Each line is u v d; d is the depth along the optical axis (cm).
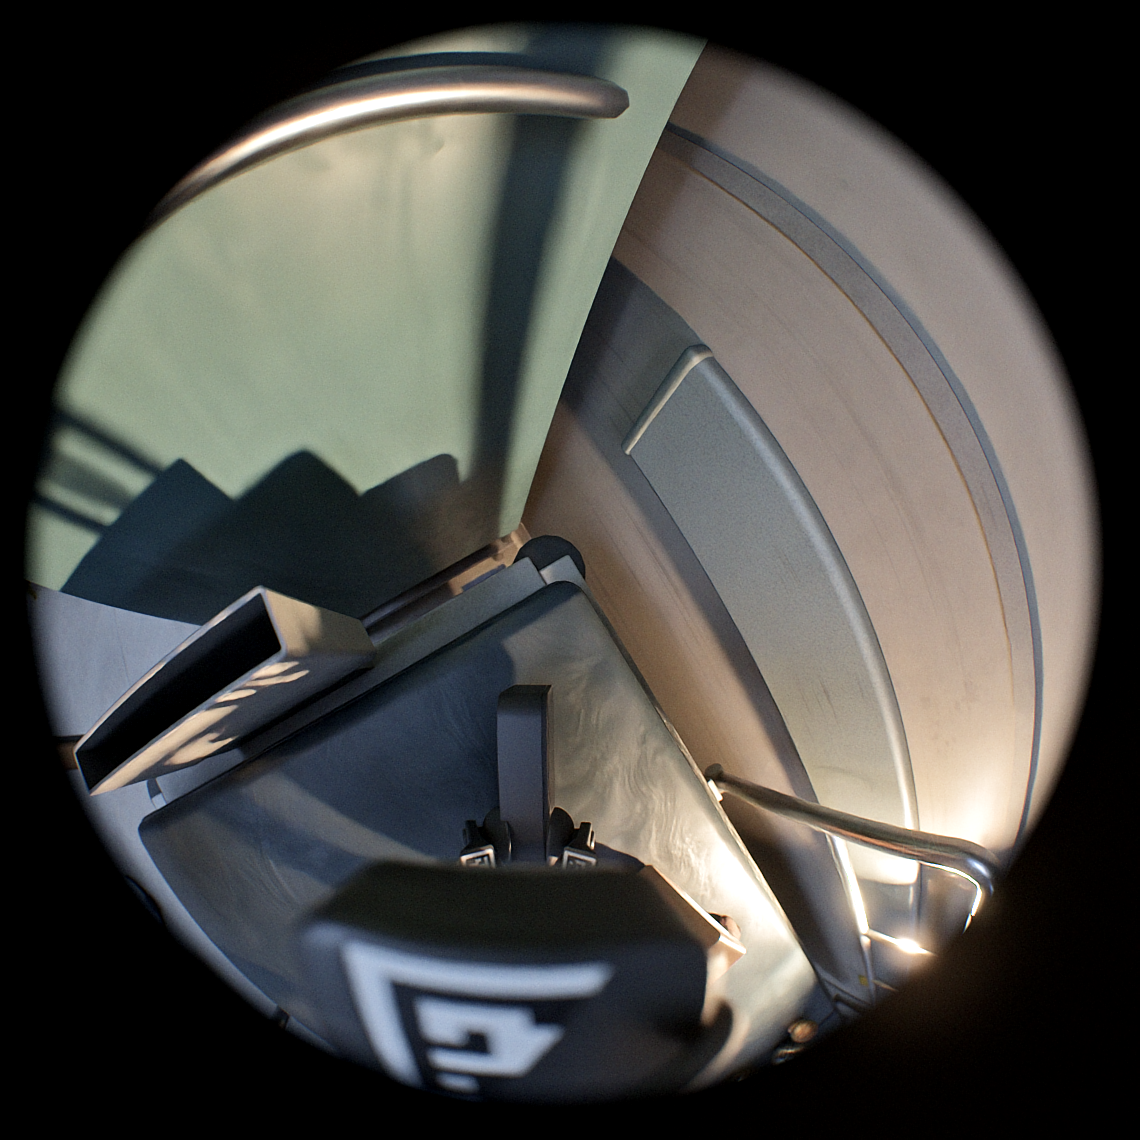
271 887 17.2
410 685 26.1
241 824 18.4
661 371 31.2
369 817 22.3
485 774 25.4
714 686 51.3
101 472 8.6
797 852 47.5
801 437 22.5
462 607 36.9
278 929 15.5
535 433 44.8
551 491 69.6
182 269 5.8
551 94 5.1
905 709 21.5
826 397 19.0
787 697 33.4
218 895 14.3
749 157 11.4
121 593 15.5
